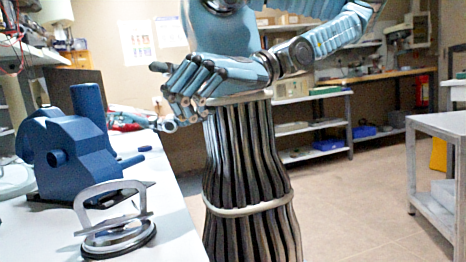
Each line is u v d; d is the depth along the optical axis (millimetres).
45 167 691
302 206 2168
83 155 646
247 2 724
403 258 1450
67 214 628
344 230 1772
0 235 563
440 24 3974
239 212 860
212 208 899
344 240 1668
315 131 3649
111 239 441
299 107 3614
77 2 2732
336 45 582
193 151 3267
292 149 3289
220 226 900
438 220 1495
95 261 431
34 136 682
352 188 2381
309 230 1822
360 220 1865
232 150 868
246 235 876
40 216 636
